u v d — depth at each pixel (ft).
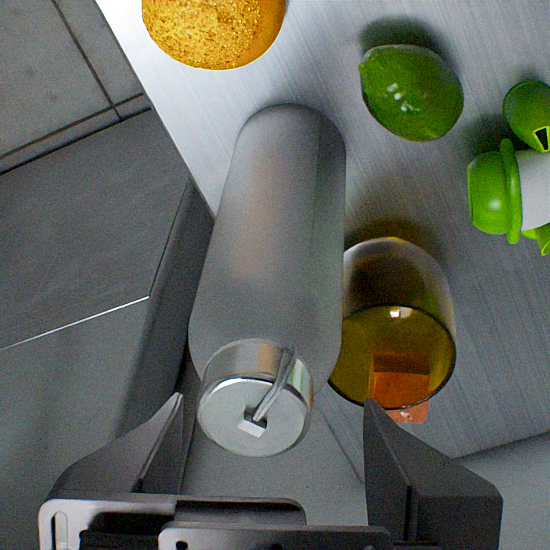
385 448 0.798
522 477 2.050
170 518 0.662
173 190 3.665
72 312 3.163
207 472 2.563
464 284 1.877
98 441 2.451
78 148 4.744
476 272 1.858
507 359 1.978
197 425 2.766
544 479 2.016
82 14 4.564
